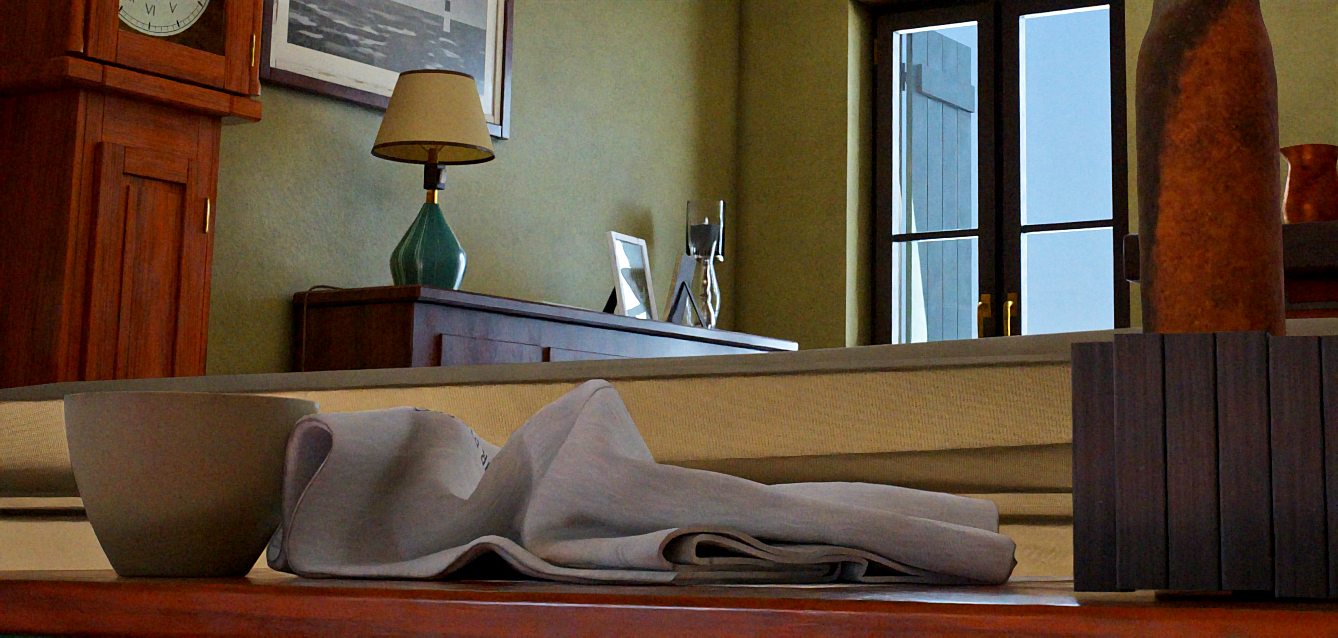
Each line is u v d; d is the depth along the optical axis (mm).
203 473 851
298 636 716
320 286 4484
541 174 5261
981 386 1130
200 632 738
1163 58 952
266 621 724
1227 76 941
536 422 895
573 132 5385
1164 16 964
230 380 1533
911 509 947
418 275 4528
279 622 721
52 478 1492
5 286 3803
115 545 860
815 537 818
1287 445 635
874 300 5868
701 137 5870
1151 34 965
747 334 5345
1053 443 1113
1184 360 648
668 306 5262
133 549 856
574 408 894
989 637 592
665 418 1230
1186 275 930
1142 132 959
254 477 863
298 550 862
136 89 3849
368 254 4719
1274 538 632
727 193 5956
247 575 905
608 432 845
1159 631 568
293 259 4525
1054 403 1110
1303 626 549
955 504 955
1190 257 930
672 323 5073
